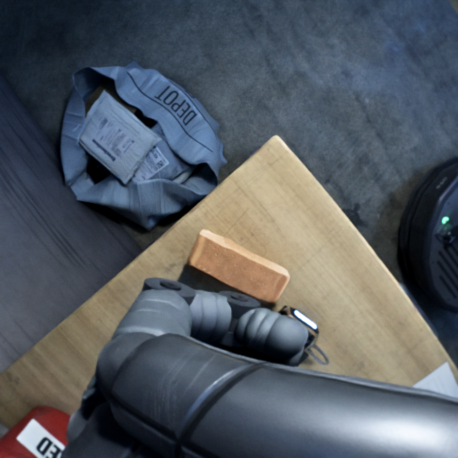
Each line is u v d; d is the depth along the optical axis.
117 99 1.114
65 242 0.948
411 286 1.191
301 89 1.186
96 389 0.066
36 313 0.668
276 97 1.200
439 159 1.138
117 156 1.090
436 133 1.131
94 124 1.094
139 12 1.232
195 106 1.134
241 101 1.217
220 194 0.325
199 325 0.090
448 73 1.101
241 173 0.321
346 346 0.322
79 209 1.144
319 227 0.316
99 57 1.266
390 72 1.136
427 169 1.148
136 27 1.239
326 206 0.313
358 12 1.130
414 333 0.311
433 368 0.311
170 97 1.148
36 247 0.827
